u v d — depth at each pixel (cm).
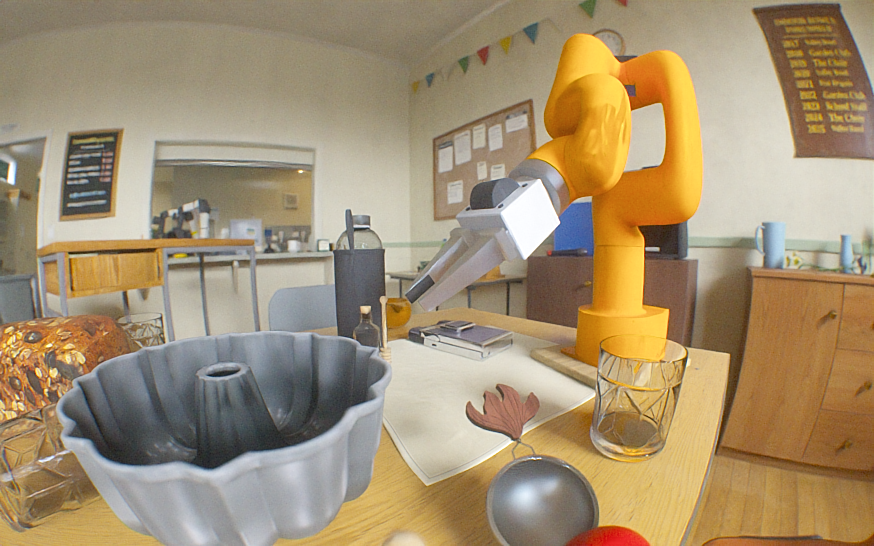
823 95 56.6
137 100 172.3
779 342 72.1
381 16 239.3
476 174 266.8
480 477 22.3
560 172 31.6
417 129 335.5
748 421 79.3
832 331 52.3
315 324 115.9
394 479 22.3
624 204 37.7
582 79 31.4
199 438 17.6
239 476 10.2
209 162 235.6
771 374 73.8
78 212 151.4
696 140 29.4
